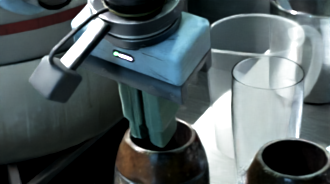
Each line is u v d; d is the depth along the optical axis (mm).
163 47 596
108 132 1300
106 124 1121
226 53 1468
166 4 592
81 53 573
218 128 957
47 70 561
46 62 563
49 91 558
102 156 1240
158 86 621
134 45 594
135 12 584
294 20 954
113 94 1115
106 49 622
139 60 609
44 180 1076
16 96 1018
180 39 600
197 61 617
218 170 882
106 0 595
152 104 658
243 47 1444
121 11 586
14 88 1012
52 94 559
